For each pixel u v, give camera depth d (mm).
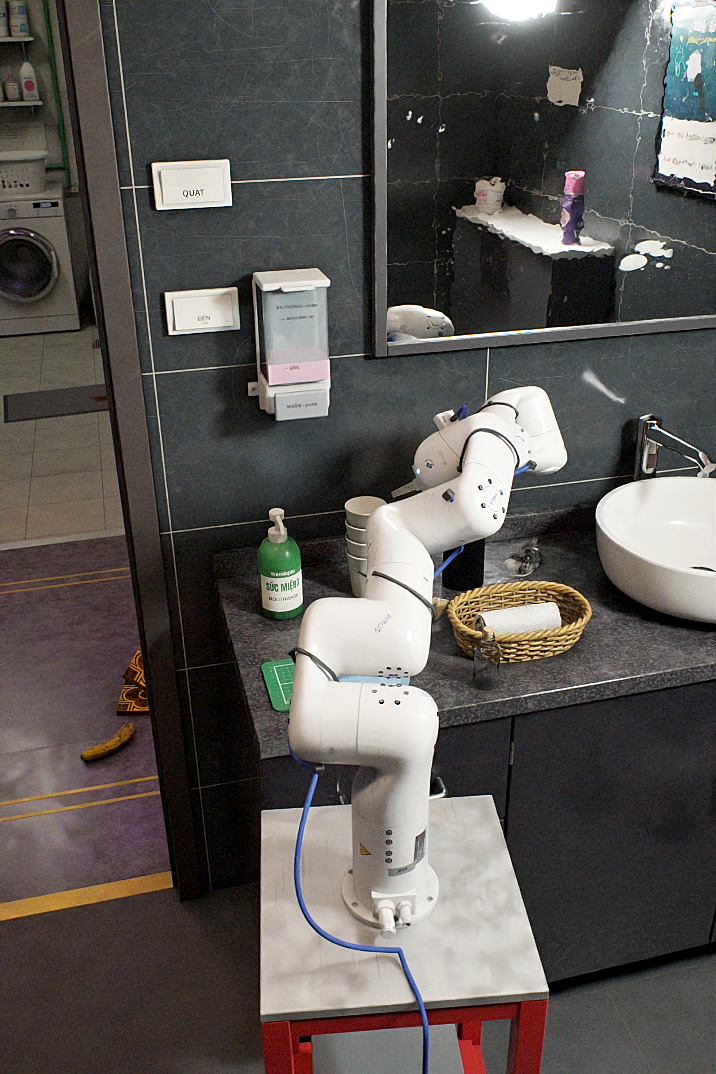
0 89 6087
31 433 4779
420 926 1231
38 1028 1910
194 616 1896
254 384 1719
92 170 1501
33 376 5578
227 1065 1837
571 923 1797
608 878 1768
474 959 1186
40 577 3508
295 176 1591
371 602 1197
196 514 1805
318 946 1206
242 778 1816
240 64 1499
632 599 1766
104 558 3629
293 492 1835
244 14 1471
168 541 1814
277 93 1530
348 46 1526
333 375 1755
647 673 1564
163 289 1616
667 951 1907
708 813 1759
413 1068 1484
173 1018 1927
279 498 1833
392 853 1191
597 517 1767
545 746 1588
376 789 1156
